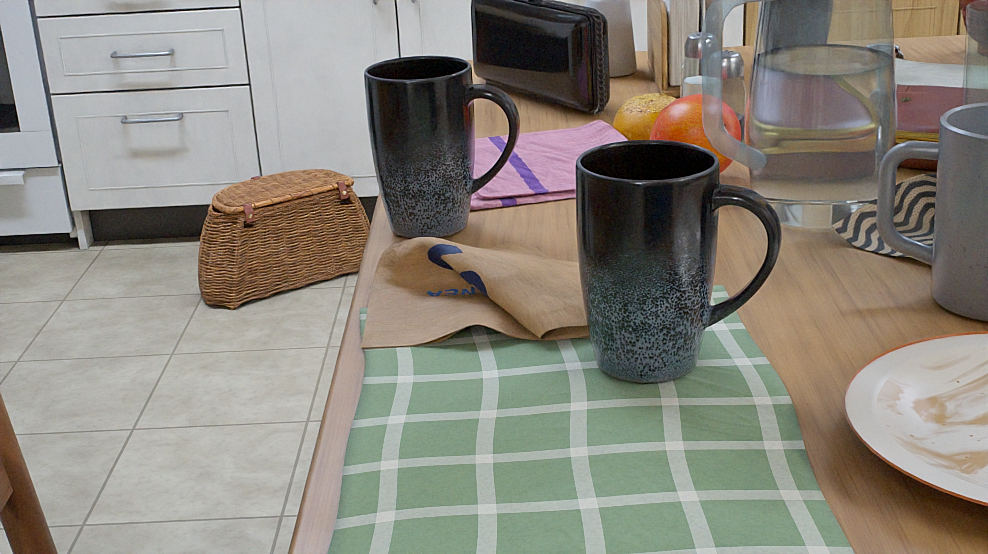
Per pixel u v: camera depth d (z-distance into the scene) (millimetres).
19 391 2500
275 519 2042
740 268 928
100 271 3060
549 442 712
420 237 915
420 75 1031
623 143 781
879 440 664
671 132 1065
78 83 3028
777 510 639
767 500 648
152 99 3042
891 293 875
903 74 1397
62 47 2997
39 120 3054
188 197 3130
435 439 721
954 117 840
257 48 2999
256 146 3087
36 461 2248
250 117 3059
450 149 981
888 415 694
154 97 3041
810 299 873
